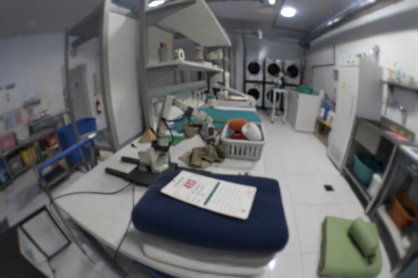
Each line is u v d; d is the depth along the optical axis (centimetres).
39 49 190.4
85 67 360.2
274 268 83.6
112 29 60.6
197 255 21.4
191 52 627.1
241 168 59.2
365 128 123.9
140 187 49.3
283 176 193.2
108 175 54.8
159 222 20.9
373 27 95.1
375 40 103.0
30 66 181.3
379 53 103.8
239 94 166.1
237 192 25.9
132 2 224.2
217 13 336.7
